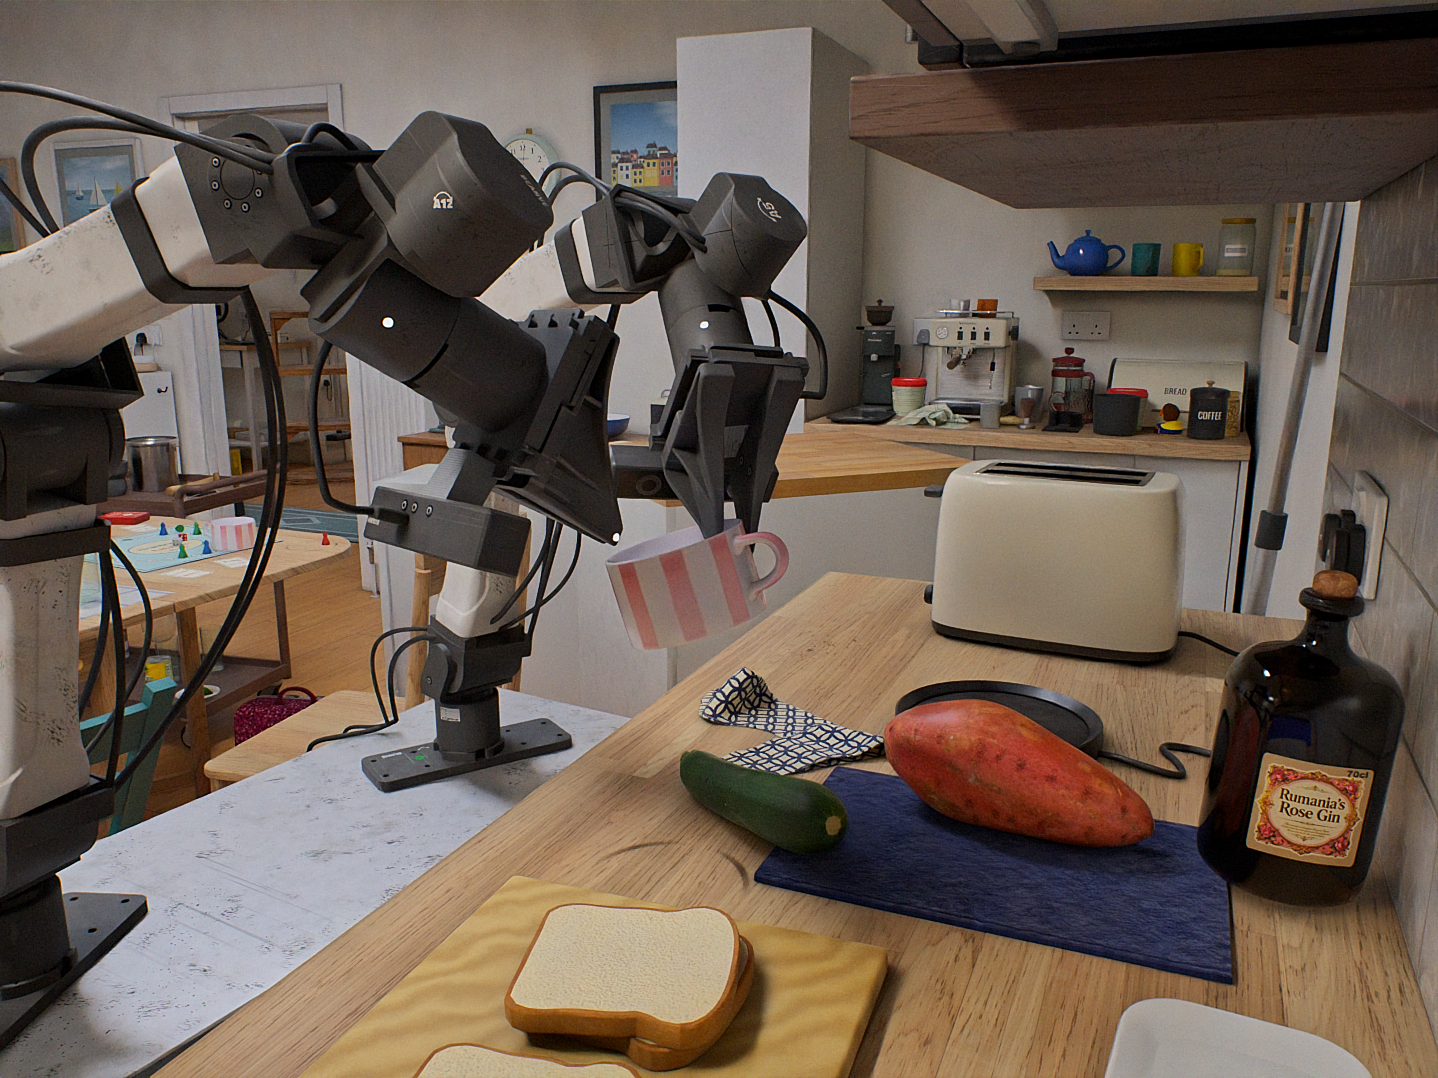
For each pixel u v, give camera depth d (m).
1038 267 3.606
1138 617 1.191
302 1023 0.615
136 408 4.954
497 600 1.052
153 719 1.433
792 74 3.201
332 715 2.279
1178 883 0.756
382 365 0.546
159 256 0.556
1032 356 3.669
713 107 3.309
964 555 1.261
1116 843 0.783
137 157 4.915
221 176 0.520
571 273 0.838
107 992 0.752
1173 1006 0.610
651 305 4.150
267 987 0.759
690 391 0.703
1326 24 0.684
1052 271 3.592
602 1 3.982
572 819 0.852
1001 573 1.243
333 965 0.668
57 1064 0.683
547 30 4.085
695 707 1.081
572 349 0.582
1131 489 1.177
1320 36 0.687
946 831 0.827
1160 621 1.193
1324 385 1.539
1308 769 0.703
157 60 4.795
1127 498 1.175
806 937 0.667
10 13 5.059
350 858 0.930
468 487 0.579
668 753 0.974
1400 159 0.851
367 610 4.637
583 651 2.774
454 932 0.671
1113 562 1.188
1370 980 0.658
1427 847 0.662
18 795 0.686
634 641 0.696
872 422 3.325
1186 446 2.967
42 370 0.659
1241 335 3.422
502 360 0.566
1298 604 1.599
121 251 0.569
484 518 0.534
